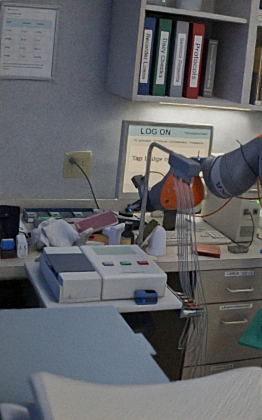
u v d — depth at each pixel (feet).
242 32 7.867
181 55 7.678
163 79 7.688
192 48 7.685
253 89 8.076
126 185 8.435
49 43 8.059
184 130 8.476
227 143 9.385
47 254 6.140
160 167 8.522
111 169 8.896
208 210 8.950
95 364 4.430
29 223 8.212
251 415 3.403
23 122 8.279
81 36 8.183
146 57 7.531
